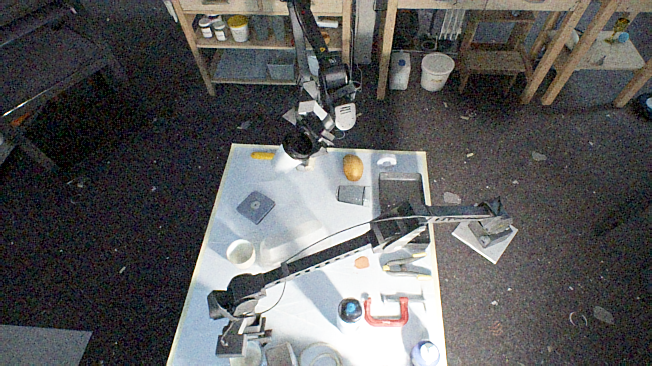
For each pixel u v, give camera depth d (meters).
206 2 2.025
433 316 1.056
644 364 1.601
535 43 2.682
